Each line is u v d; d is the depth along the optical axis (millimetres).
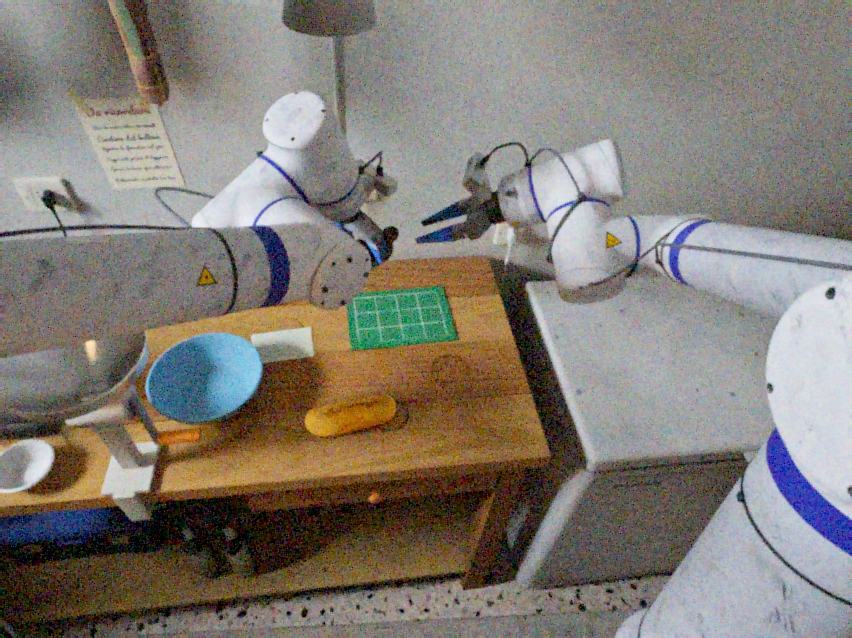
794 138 1302
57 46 972
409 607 1655
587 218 827
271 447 1030
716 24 1083
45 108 1047
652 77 1147
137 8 814
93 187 1178
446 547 1635
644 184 1348
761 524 393
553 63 1100
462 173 1262
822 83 1205
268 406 1092
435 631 929
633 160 1293
